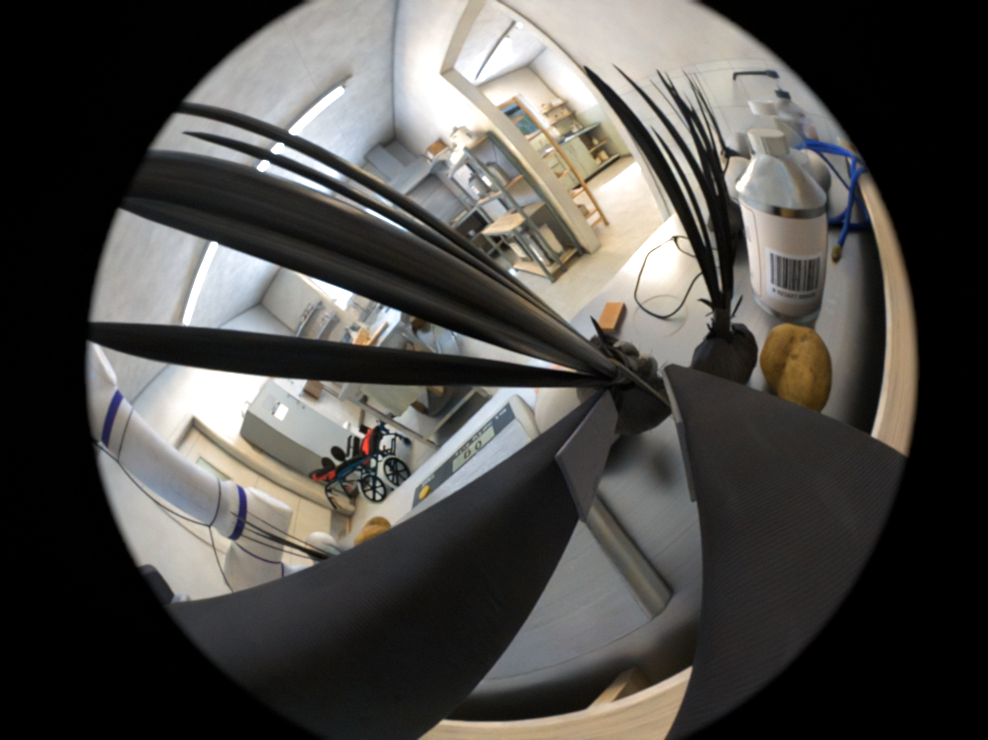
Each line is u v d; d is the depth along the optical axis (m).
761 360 0.136
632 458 0.216
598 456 0.052
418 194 3.350
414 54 0.790
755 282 0.175
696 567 0.117
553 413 0.209
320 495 2.004
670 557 0.137
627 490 0.201
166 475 0.137
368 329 2.350
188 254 0.734
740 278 0.218
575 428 0.051
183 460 0.206
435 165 2.505
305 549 0.192
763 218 0.109
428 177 3.255
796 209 0.071
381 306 3.765
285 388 2.609
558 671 0.109
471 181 2.100
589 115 3.018
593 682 0.085
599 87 0.065
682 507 0.157
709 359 0.167
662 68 0.312
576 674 0.099
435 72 0.965
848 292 0.078
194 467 0.233
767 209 0.099
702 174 0.080
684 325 0.253
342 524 2.065
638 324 0.303
